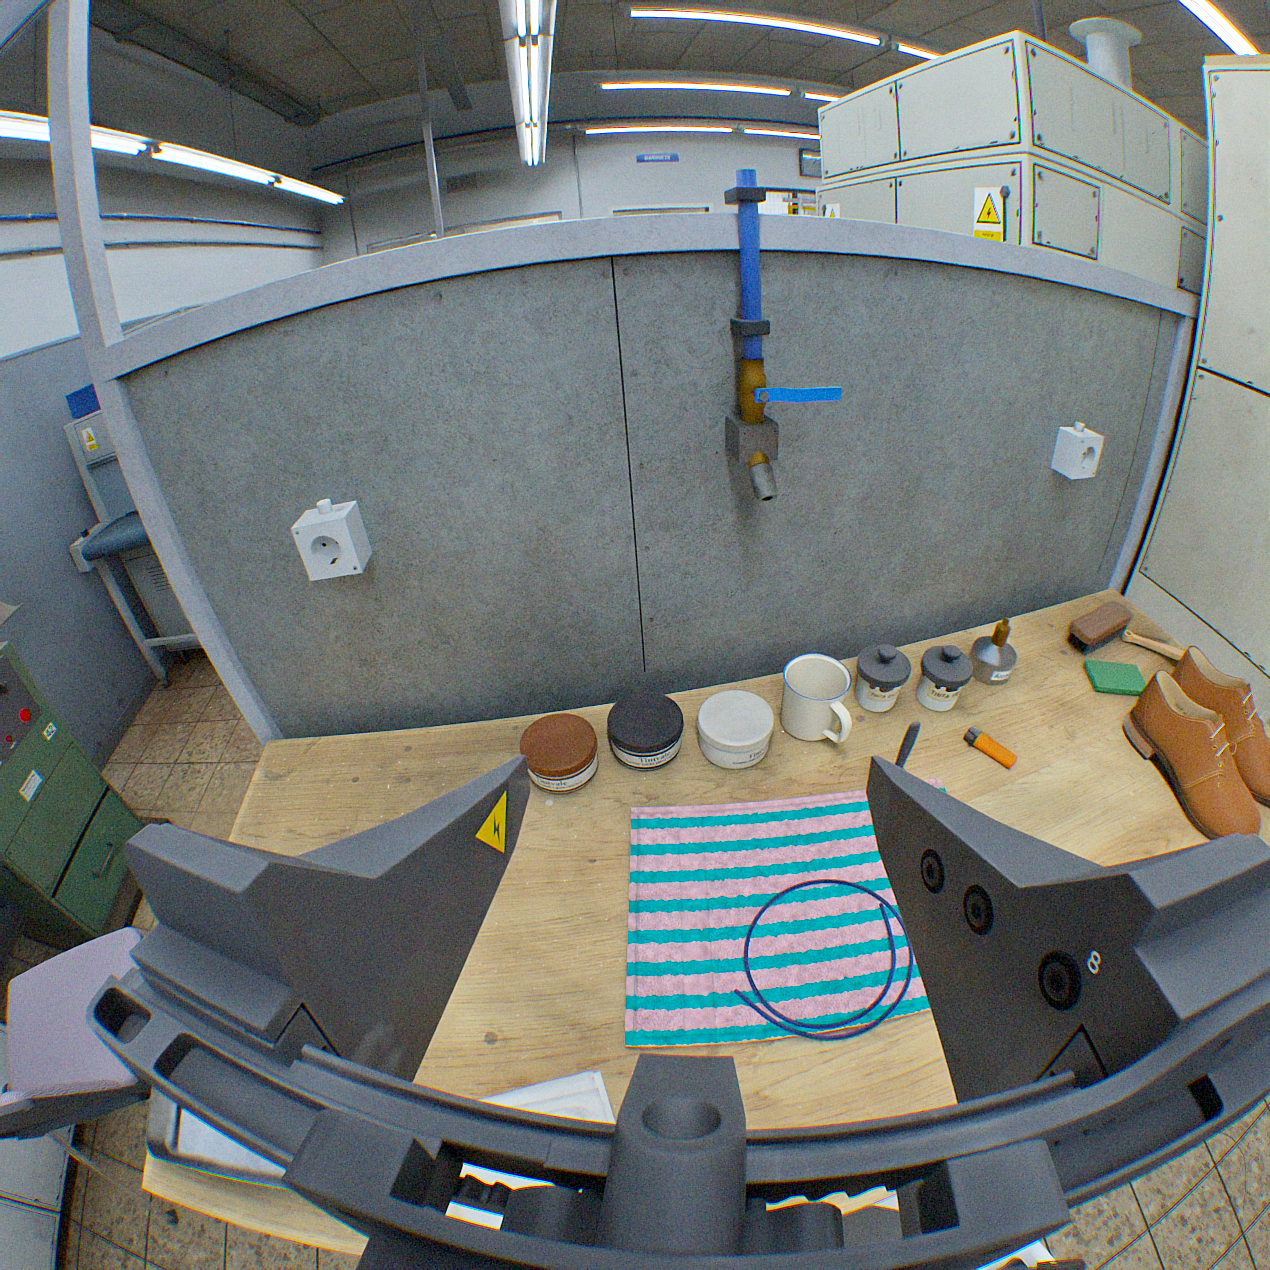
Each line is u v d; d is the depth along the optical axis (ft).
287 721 2.443
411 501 1.974
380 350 1.676
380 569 2.097
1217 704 1.497
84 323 1.299
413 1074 0.218
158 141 4.839
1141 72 6.140
